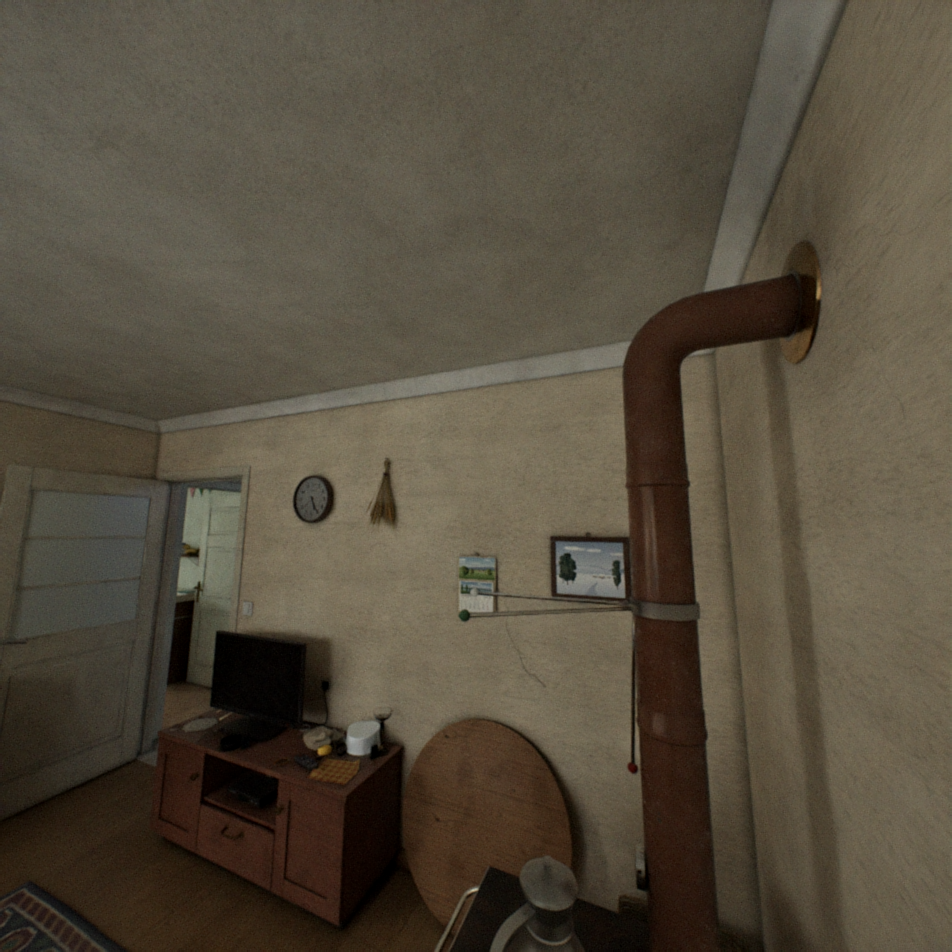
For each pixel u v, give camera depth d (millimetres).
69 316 1684
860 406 621
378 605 2290
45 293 1520
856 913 724
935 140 444
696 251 1257
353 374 2277
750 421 1244
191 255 1299
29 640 2450
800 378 844
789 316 803
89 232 1204
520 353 1987
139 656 2988
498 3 673
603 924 941
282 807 1831
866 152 572
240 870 1884
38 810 2409
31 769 2440
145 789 2609
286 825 1815
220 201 1084
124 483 2947
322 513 2488
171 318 1690
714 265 1297
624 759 1700
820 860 877
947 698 470
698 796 756
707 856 746
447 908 1717
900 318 517
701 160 951
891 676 578
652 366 879
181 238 1224
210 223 1163
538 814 1715
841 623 720
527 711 1884
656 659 804
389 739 2150
